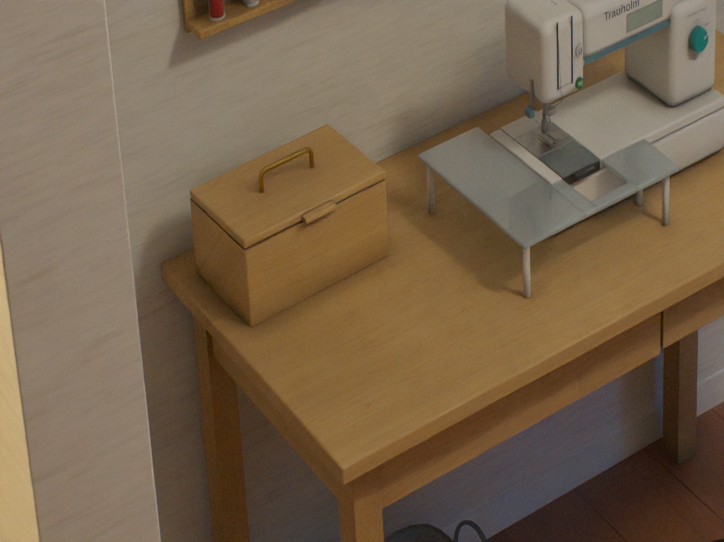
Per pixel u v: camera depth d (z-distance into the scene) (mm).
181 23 3329
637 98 3544
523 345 3185
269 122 3490
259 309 3271
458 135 3679
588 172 3379
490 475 4062
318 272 3321
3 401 2271
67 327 2215
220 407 3505
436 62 3656
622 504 4153
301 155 3395
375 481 3091
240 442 3554
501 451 4058
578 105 3540
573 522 4122
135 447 2317
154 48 3315
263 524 3765
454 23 3651
